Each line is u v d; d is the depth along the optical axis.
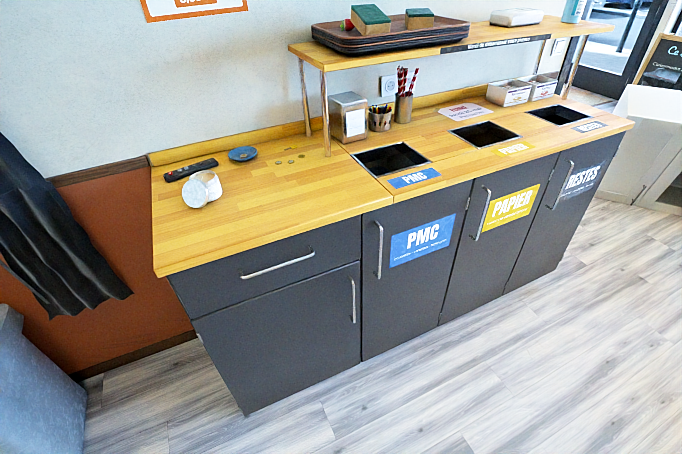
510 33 1.170
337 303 1.168
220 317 0.964
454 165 1.093
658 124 1.976
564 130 1.278
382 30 0.964
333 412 1.436
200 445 1.348
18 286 1.195
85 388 1.542
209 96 1.121
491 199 1.210
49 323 1.333
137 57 0.973
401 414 1.420
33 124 0.952
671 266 2.001
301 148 1.225
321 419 1.415
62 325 1.364
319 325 1.197
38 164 1.014
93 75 0.951
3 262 1.030
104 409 1.465
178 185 1.057
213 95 1.124
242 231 0.868
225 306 0.949
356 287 1.162
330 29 1.112
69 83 0.936
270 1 1.038
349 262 1.082
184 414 1.445
